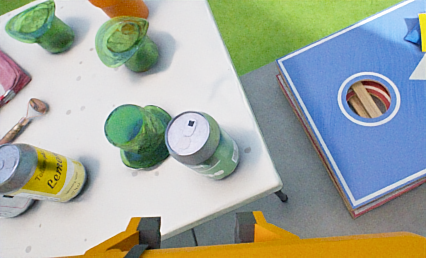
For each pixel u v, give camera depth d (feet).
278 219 3.628
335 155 3.316
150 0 2.069
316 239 0.411
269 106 4.265
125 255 0.345
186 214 1.421
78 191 1.528
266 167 1.441
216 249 0.374
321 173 3.753
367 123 3.392
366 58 3.725
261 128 4.152
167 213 1.441
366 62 3.703
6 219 1.592
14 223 1.574
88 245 1.450
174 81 1.750
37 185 1.318
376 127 3.355
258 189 1.407
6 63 1.999
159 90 1.744
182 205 1.443
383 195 3.082
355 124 3.414
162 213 1.445
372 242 0.405
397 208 3.431
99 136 1.694
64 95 1.868
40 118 1.829
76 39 2.053
